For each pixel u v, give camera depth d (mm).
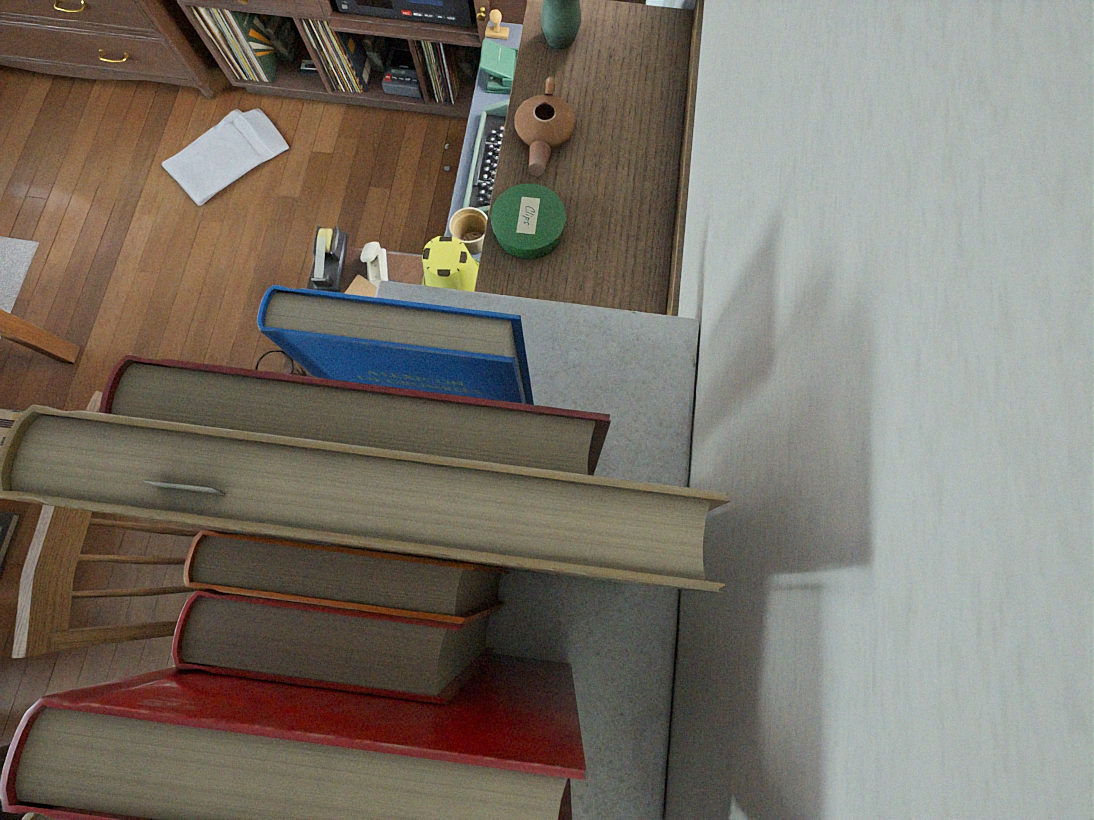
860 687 160
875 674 153
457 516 165
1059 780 96
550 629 397
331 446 167
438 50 2133
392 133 2440
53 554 1145
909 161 169
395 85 2328
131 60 2288
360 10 2008
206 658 233
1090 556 95
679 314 580
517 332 286
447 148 2423
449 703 233
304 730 175
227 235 2306
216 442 170
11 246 2273
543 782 173
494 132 1628
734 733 259
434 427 199
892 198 176
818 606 192
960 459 130
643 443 431
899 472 154
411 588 237
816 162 245
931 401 144
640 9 726
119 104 2456
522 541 164
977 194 136
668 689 388
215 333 2200
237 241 2300
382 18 2036
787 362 250
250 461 168
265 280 2259
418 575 239
